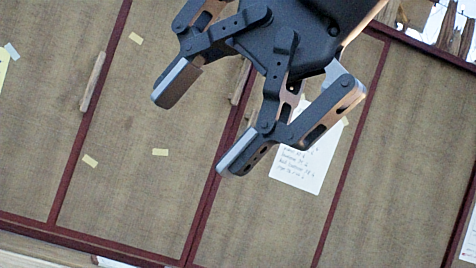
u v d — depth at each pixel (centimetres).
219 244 199.8
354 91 50.3
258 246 203.7
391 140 215.9
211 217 198.4
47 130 181.6
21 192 180.7
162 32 189.9
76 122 183.8
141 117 189.9
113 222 189.6
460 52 232.7
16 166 179.8
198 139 195.4
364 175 213.8
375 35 210.4
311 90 205.2
